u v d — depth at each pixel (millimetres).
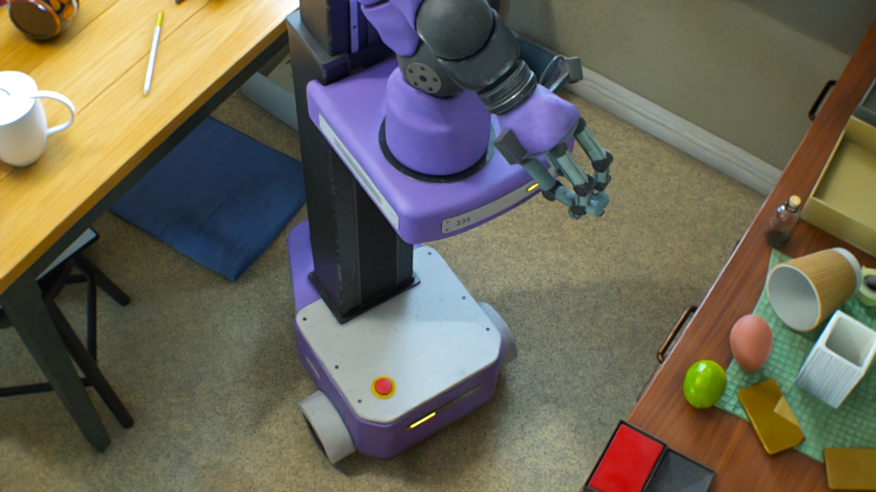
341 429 2087
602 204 1114
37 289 1675
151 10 1857
